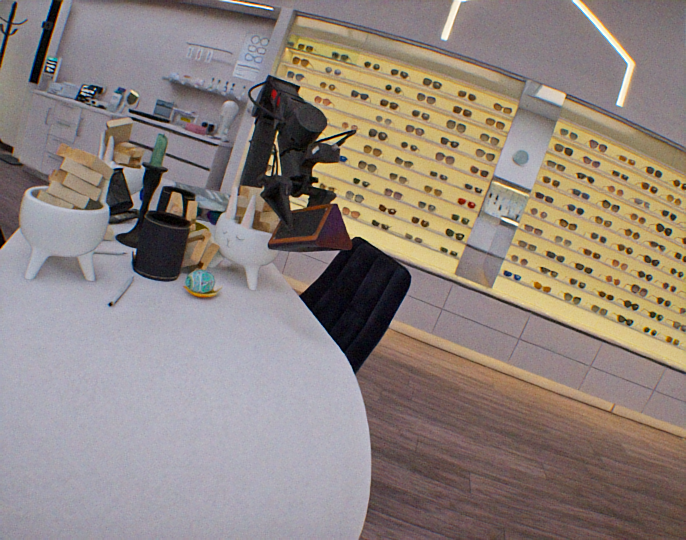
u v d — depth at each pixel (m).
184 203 1.018
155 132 3.311
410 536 1.267
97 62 3.852
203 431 0.510
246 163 1.037
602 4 2.510
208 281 0.741
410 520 1.344
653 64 2.492
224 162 3.409
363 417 0.648
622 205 2.870
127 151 1.052
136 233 0.884
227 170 3.252
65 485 0.396
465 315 3.009
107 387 0.475
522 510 1.544
